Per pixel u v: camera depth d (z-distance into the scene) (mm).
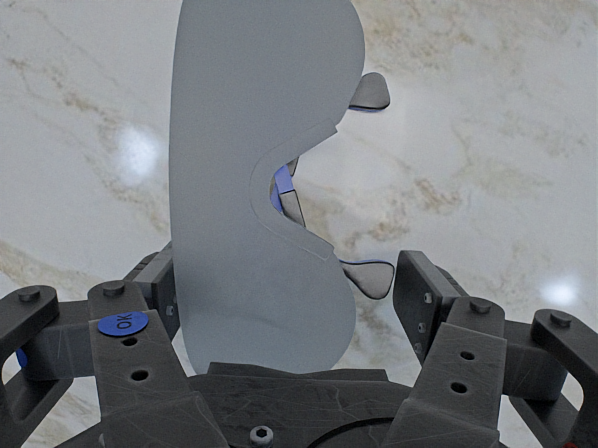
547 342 75
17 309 70
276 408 53
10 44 137
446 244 150
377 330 155
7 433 60
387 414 53
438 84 140
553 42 137
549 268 151
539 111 142
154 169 145
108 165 145
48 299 76
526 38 137
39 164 145
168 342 58
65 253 150
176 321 108
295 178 146
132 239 149
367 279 132
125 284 86
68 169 145
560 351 70
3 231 149
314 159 145
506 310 154
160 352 55
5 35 137
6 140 143
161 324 62
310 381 60
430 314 95
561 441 66
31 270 152
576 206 147
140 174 146
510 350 79
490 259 151
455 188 146
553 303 154
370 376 63
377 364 157
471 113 142
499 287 152
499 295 153
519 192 146
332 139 144
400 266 125
